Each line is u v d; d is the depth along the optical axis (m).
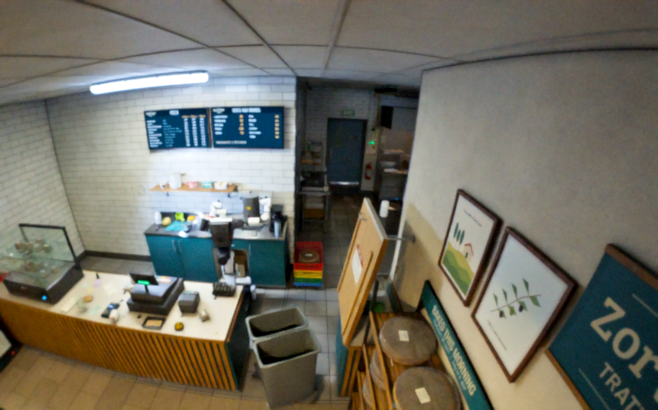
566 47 0.567
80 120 3.315
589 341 0.514
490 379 0.941
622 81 0.435
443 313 1.385
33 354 2.330
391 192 6.951
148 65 1.545
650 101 0.370
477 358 1.059
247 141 3.448
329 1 0.576
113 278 2.533
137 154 3.575
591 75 0.528
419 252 1.859
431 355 1.420
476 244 1.140
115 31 0.681
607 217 0.517
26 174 2.972
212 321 2.159
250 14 0.685
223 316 2.222
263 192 3.838
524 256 0.826
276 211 3.550
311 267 3.773
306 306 3.655
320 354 2.937
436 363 1.367
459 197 1.307
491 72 1.008
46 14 0.405
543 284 0.724
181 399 2.289
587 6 0.311
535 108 0.775
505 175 0.965
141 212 3.980
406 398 1.130
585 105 0.566
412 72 1.994
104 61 1.149
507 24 0.540
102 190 3.811
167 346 2.108
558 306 0.641
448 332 1.289
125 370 2.326
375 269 1.671
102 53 0.969
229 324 2.148
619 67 0.435
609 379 0.426
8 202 2.682
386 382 1.253
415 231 1.953
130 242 4.227
